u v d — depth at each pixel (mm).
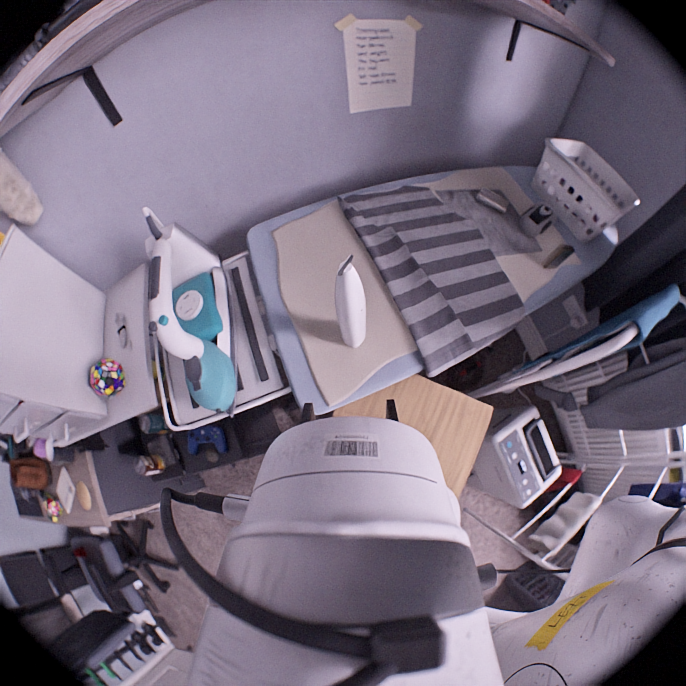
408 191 450
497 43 220
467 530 933
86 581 411
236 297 412
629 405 389
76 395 297
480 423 447
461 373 1193
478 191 452
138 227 405
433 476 73
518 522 904
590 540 82
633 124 193
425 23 197
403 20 193
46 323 255
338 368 345
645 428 324
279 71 258
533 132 500
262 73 252
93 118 157
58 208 233
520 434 642
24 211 146
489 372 1200
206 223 502
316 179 525
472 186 459
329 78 299
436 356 338
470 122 458
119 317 436
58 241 283
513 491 593
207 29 136
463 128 476
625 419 401
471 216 425
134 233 411
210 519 1011
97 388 329
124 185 306
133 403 380
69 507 370
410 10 170
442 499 65
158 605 725
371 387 336
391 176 591
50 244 271
